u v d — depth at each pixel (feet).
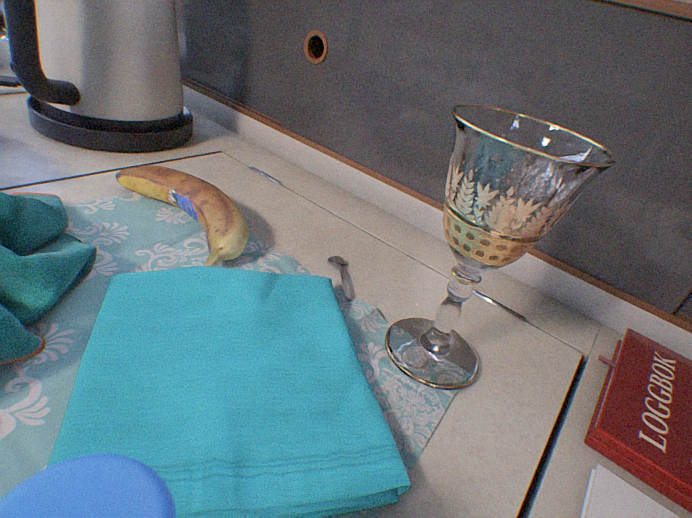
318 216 1.526
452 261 1.468
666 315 1.238
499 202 0.728
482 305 1.286
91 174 1.437
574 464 0.879
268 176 1.691
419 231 1.601
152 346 0.849
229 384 0.799
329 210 1.585
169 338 0.874
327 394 0.848
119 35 1.447
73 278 0.907
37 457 0.665
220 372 0.817
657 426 0.944
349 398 0.849
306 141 1.806
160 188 1.310
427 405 0.920
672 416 0.982
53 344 0.842
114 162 1.529
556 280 1.389
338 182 1.778
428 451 0.830
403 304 1.204
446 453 0.835
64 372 0.794
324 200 1.643
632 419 0.946
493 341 1.155
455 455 0.835
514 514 0.761
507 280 1.442
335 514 0.683
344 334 0.972
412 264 1.394
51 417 0.722
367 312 1.107
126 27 1.447
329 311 1.023
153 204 1.345
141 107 1.586
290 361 0.886
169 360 0.824
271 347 0.906
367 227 1.538
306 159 1.838
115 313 0.893
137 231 1.208
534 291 1.421
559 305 1.382
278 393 0.815
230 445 0.709
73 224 1.174
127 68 1.503
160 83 1.608
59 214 1.054
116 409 0.727
